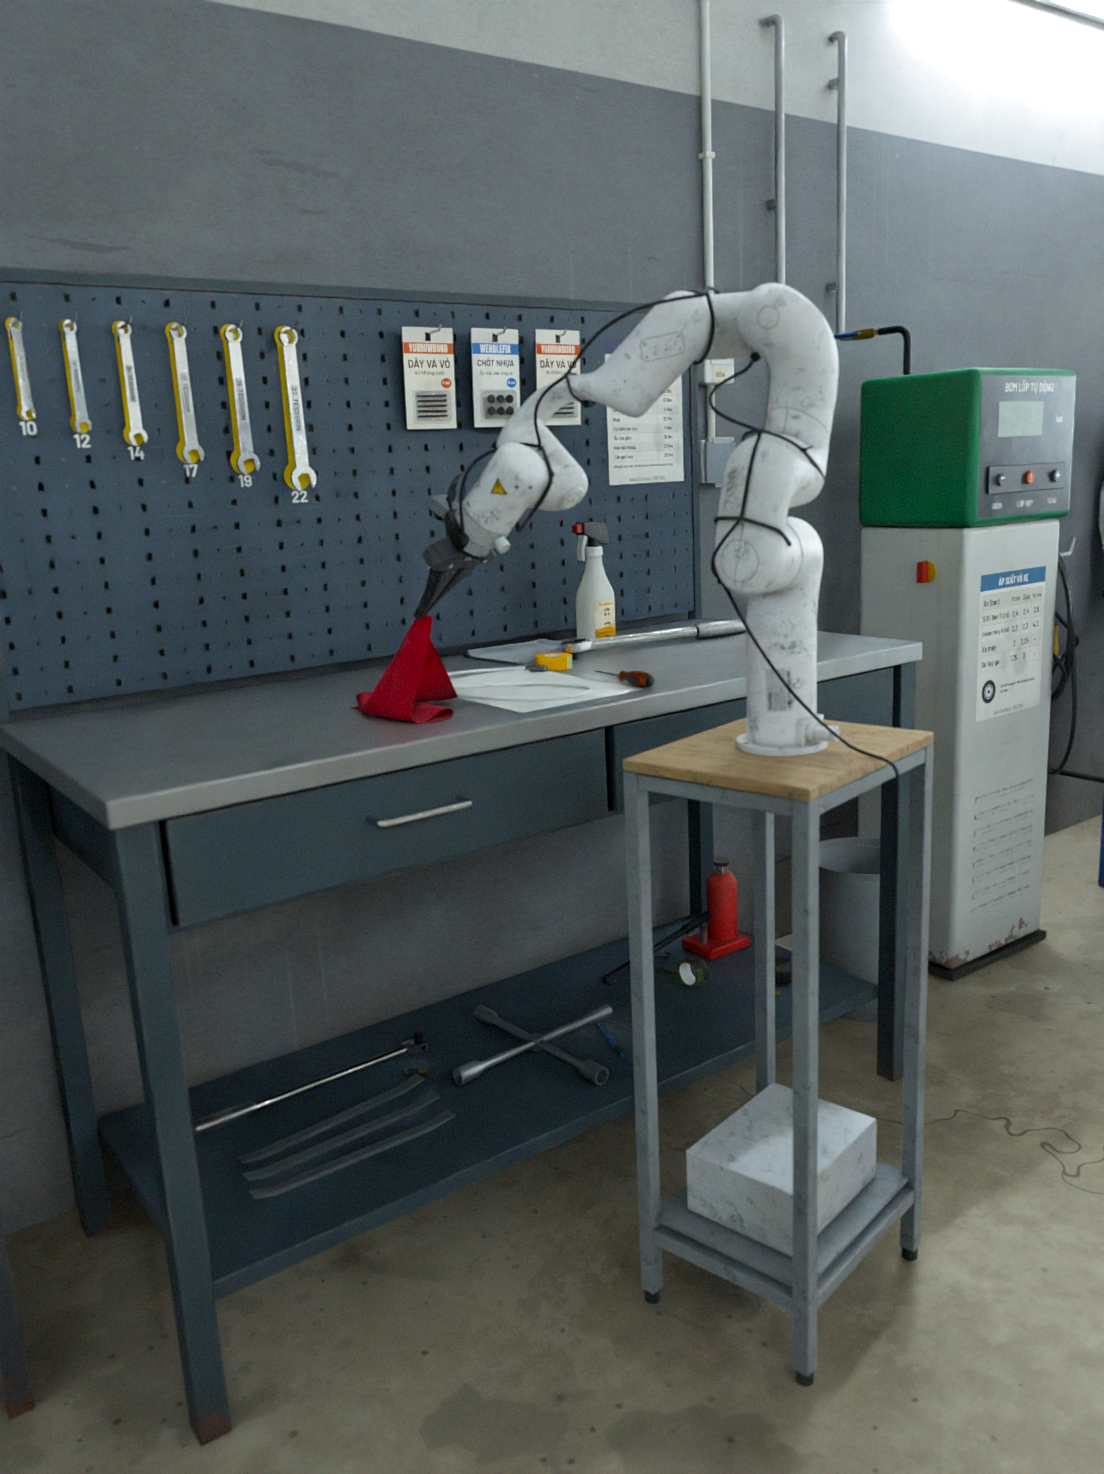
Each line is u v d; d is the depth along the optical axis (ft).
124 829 4.463
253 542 6.613
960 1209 6.426
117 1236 6.547
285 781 4.799
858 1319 5.645
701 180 8.366
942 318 10.173
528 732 5.494
